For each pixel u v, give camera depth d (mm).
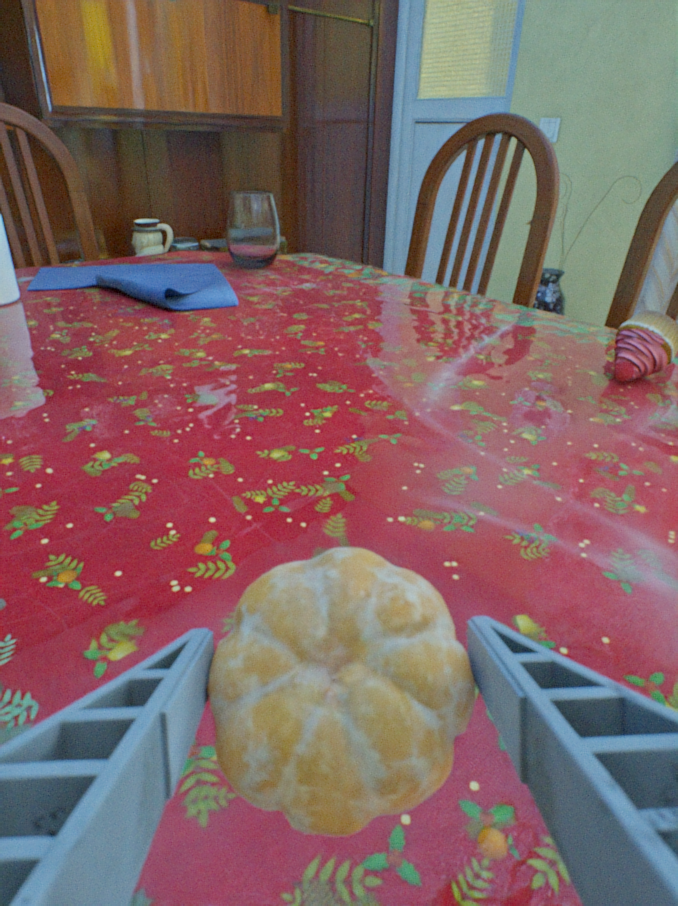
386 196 3066
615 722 96
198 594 321
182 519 383
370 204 3017
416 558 353
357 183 2921
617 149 2059
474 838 212
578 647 294
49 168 2006
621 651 292
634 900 63
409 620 122
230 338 724
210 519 384
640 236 975
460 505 406
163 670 114
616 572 346
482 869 203
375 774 109
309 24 2439
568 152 2190
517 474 445
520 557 356
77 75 1678
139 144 2171
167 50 1811
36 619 302
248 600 131
